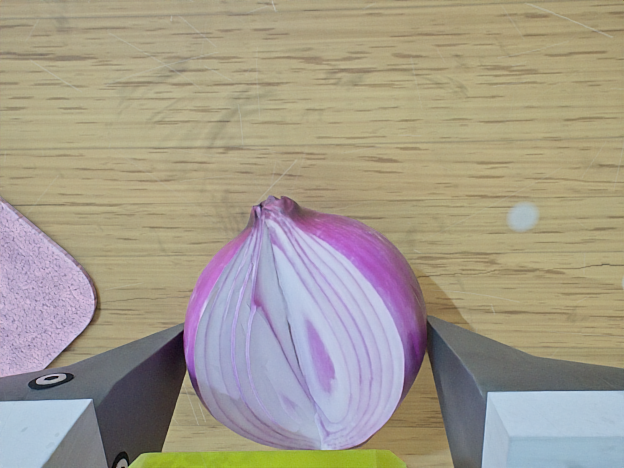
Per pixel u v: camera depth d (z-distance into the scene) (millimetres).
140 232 173
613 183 160
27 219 173
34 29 149
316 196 165
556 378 93
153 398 117
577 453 76
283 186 165
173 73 152
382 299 116
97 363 111
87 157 163
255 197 166
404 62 148
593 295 175
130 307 185
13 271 179
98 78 154
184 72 152
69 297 182
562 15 142
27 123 160
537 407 82
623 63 146
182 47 149
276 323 135
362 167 161
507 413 80
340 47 147
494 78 149
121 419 100
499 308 179
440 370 125
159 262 177
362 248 123
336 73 150
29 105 158
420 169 160
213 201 168
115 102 156
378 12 143
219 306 125
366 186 163
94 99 156
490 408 85
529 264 172
